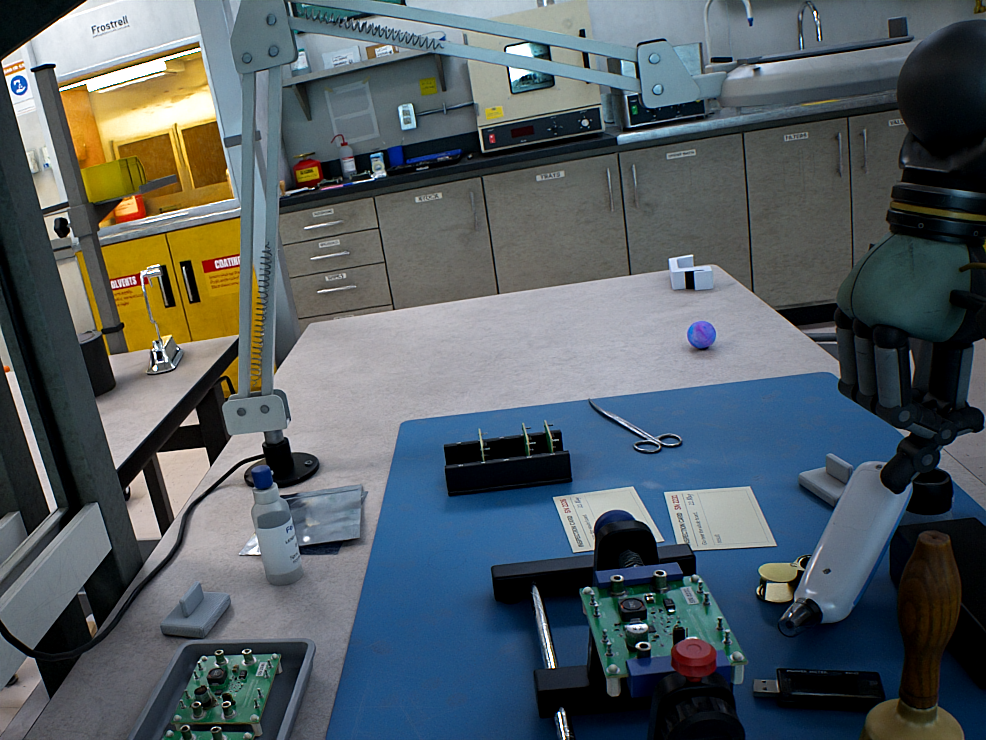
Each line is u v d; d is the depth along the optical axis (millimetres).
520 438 844
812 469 697
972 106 395
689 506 694
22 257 710
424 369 1226
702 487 719
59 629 857
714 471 740
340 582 725
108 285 1786
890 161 2871
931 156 434
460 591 664
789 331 1026
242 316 921
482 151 3390
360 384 1228
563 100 3226
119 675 667
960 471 632
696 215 3157
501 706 528
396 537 772
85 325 4817
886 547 514
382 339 1432
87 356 1488
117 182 1776
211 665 622
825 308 3212
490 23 745
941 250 429
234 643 636
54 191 4563
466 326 1390
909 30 3167
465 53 761
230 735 542
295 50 816
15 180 704
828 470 659
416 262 3543
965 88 394
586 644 564
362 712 556
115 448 1211
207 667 621
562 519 728
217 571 795
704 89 711
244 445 1100
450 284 3537
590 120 3225
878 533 509
